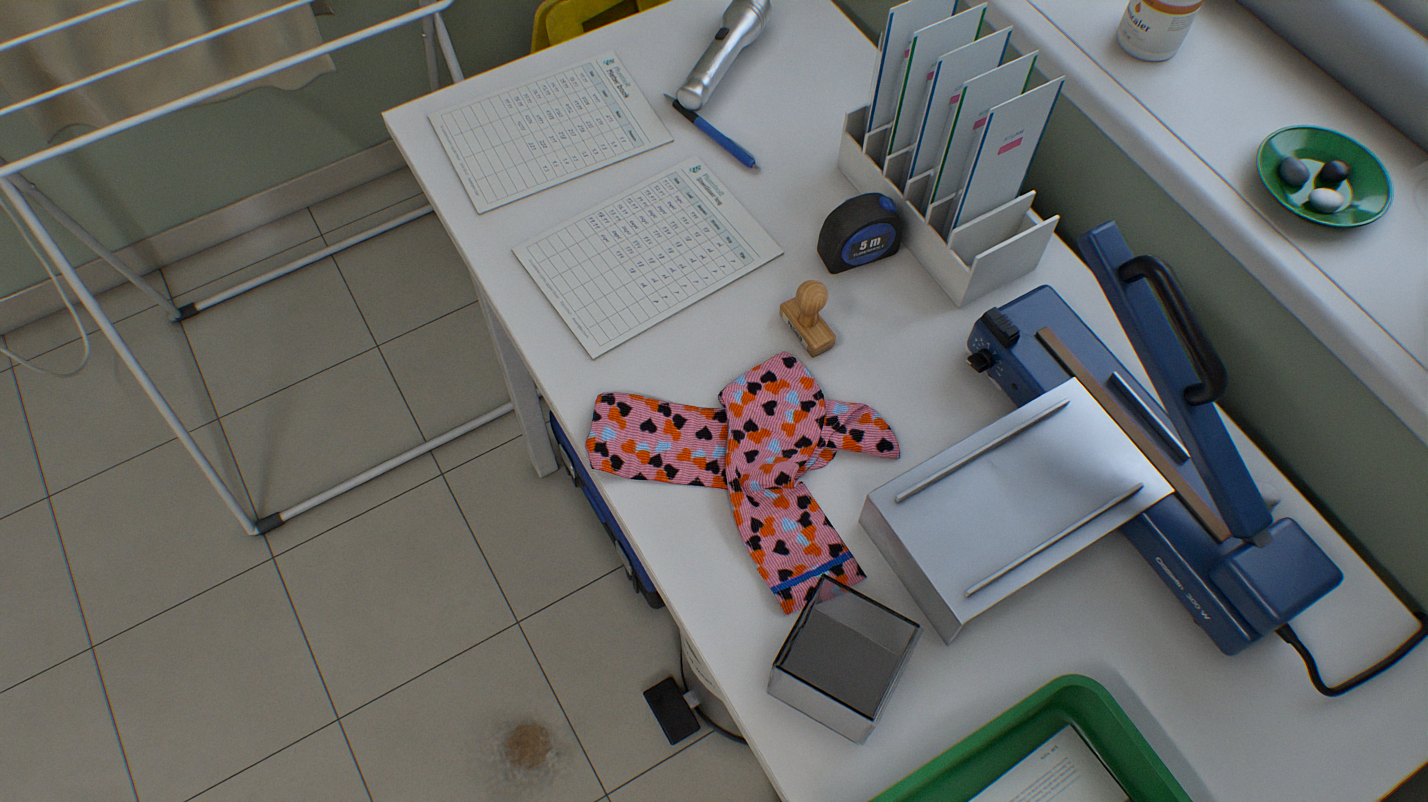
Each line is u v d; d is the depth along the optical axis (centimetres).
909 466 84.7
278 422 177.1
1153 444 80.3
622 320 91.3
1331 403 91.8
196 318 187.8
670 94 105.9
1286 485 84.1
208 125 176.1
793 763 72.9
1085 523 76.1
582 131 102.8
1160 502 77.8
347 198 202.3
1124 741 69.9
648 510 82.6
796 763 72.9
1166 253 102.0
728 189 99.5
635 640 158.5
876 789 72.0
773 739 73.7
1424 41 91.0
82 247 181.4
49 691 153.5
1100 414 81.2
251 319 187.8
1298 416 96.0
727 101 105.4
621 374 88.9
